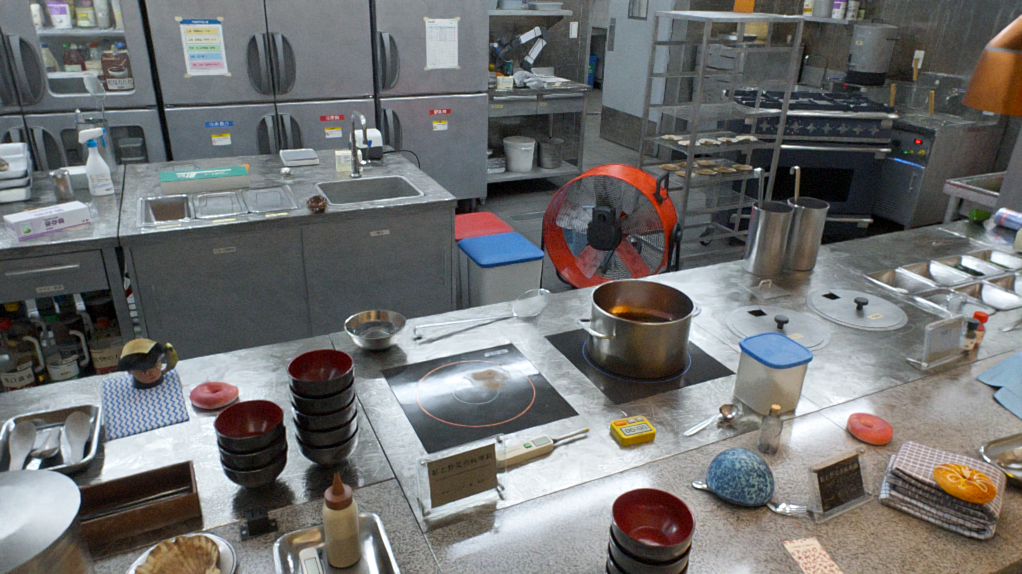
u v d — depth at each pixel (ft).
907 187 15.074
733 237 15.753
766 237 7.061
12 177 8.318
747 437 4.685
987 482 3.836
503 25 17.814
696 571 3.620
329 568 3.562
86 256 7.517
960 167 15.167
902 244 8.212
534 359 5.538
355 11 13.548
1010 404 5.125
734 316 6.299
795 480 4.298
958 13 15.867
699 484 4.206
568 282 12.936
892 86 15.434
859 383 5.354
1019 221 8.633
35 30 11.552
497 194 18.213
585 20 18.740
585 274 12.211
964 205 10.594
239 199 8.744
